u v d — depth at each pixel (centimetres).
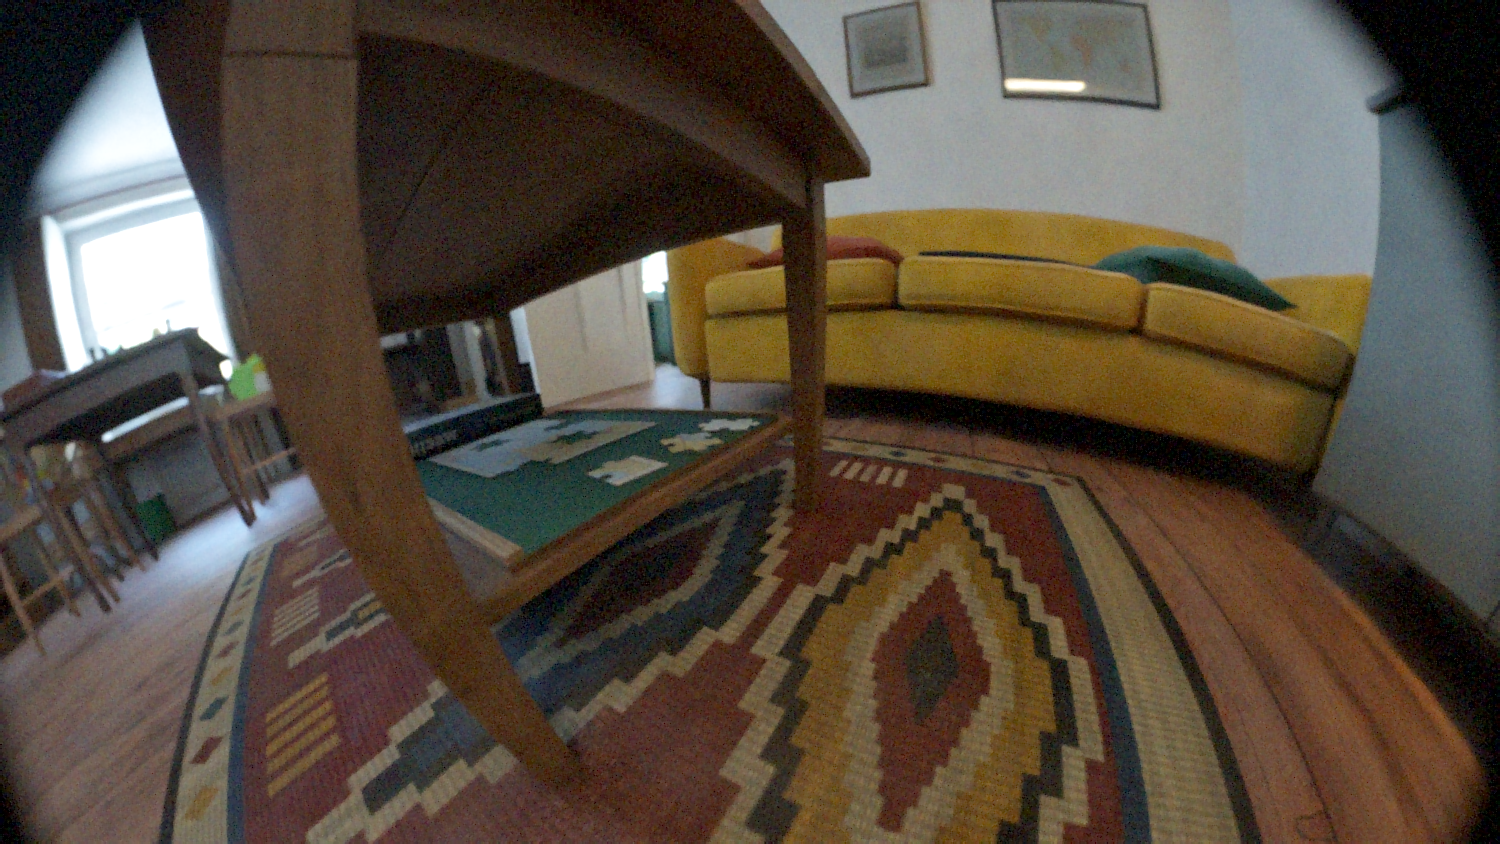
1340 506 17.7
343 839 11.7
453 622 11.9
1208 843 8.2
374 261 28.2
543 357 160.9
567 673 26.4
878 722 21.5
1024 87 64.7
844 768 19.0
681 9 8.8
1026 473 57.2
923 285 64.2
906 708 22.1
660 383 212.9
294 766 14.6
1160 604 25.4
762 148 21.7
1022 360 62.8
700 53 12.5
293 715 18.5
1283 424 32.3
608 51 9.5
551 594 35.6
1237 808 8.6
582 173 25.8
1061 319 53.9
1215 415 42.3
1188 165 47.8
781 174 24.9
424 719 21.2
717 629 30.5
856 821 16.1
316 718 18.9
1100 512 43.0
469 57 5.8
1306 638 15.1
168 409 72.7
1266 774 9.2
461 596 12.1
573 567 19.9
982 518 44.0
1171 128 44.0
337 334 6.5
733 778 19.0
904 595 32.4
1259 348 30.1
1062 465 62.2
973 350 67.5
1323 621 15.3
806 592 34.0
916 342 73.2
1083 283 47.2
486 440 46.9
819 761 19.6
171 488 95.3
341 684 22.7
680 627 30.9
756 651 28.0
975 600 30.7
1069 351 56.4
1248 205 39.5
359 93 6.9
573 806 17.1
